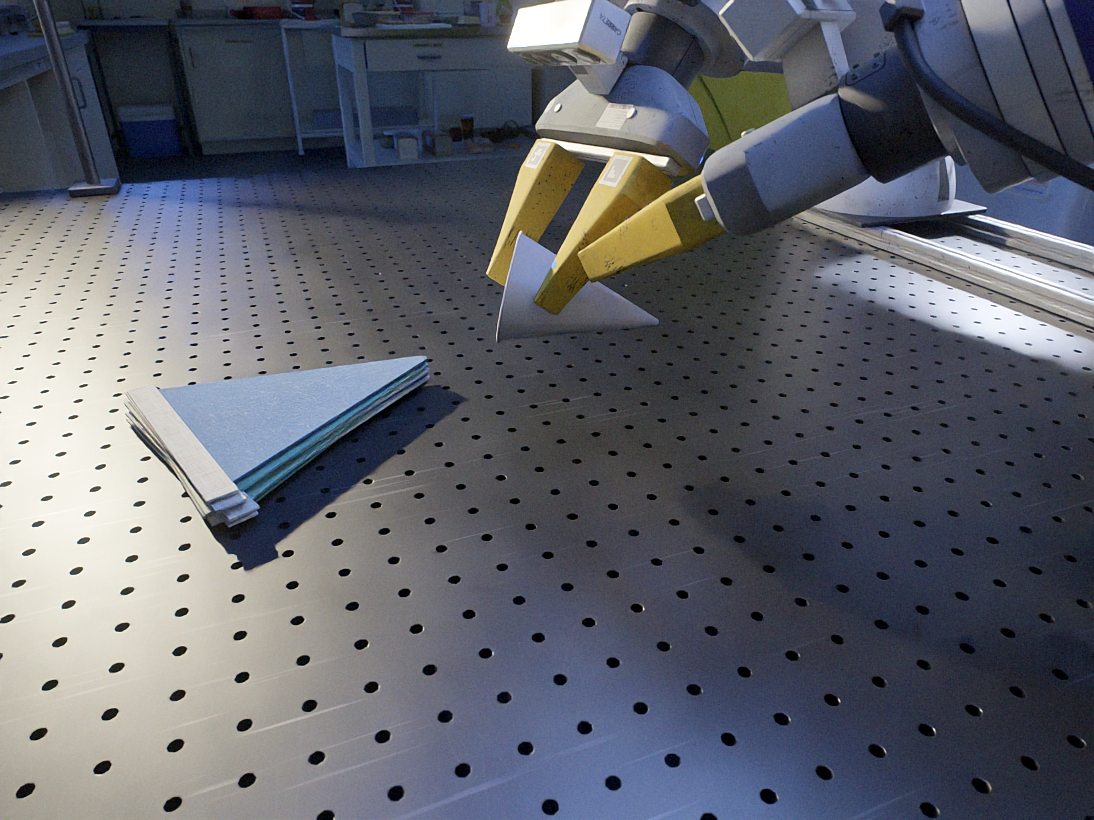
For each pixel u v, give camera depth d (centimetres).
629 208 39.6
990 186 28.8
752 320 66.3
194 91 531.9
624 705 30.1
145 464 45.6
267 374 56.5
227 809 26.2
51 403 52.4
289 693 30.6
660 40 41.5
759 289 73.4
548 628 33.8
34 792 26.7
